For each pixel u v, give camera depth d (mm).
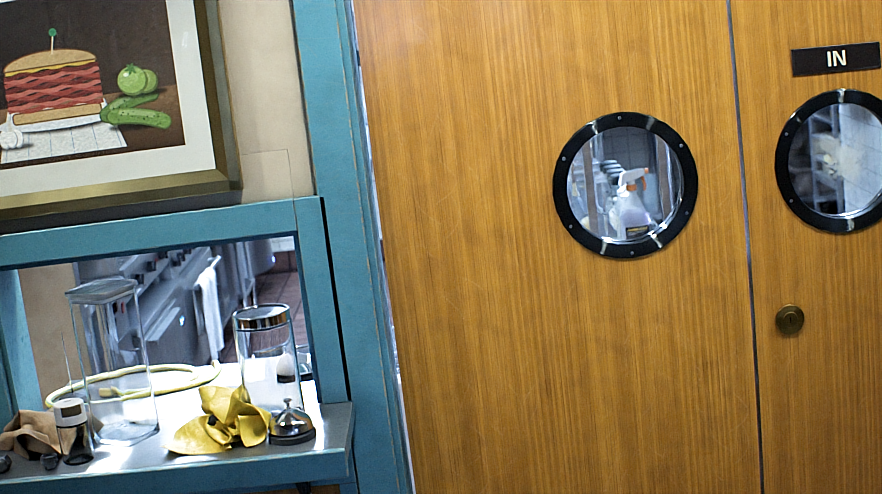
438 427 2650
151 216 2480
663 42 2510
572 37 2504
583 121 2536
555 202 2562
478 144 2540
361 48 2498
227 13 2426
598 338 2622
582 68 2516
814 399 2661
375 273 2518
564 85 2522
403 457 2618
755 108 2540
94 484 2302
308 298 2518
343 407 2532
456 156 2544
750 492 2697
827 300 2620
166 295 5471
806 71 2524
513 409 2647
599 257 2590
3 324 2540
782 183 2567
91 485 2302
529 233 2577
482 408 2645
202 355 6138
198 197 2492
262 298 8327
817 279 2611
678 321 2620
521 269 2591
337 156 2466
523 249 2583
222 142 2448
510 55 2508
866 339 2638
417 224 2568
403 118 2527
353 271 2510
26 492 2302
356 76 2535
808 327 2630
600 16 2498
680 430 2665
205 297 5988
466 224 2570
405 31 2494
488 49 2505
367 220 2498
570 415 2652
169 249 2511
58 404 2347
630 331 2621
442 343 2616
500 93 2522
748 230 2593
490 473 2673
